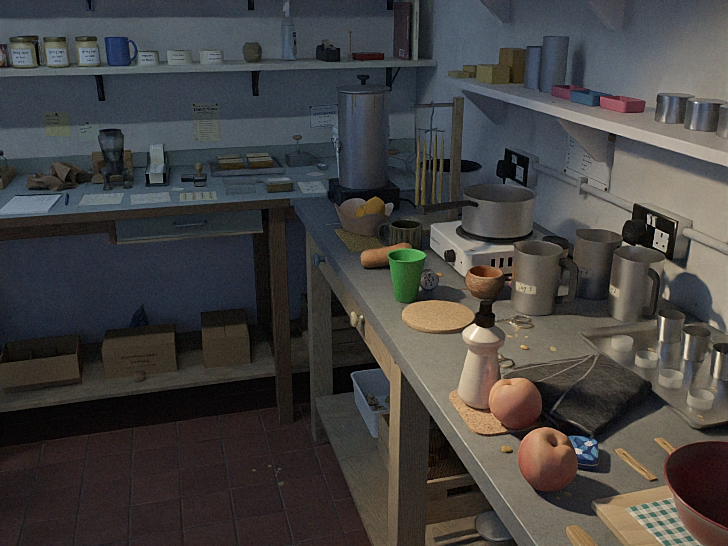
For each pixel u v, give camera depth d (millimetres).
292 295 3183
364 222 1953
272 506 2282
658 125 1343
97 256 2888
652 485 975
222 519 2224
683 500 876
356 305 1779
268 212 2423
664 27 1508
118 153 2441
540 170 2025
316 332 2437
